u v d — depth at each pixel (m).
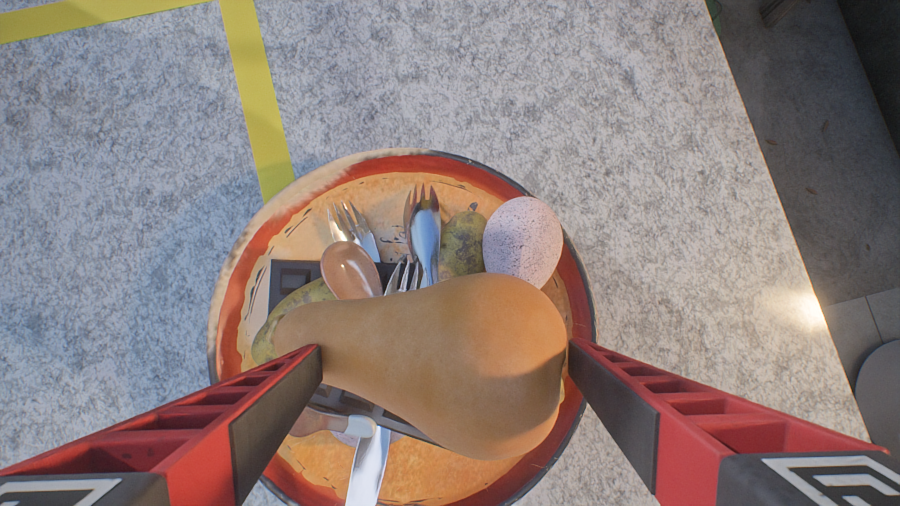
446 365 0.120
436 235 0.296
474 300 0.128
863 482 0.059
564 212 0.365
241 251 0.302
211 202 0.359
